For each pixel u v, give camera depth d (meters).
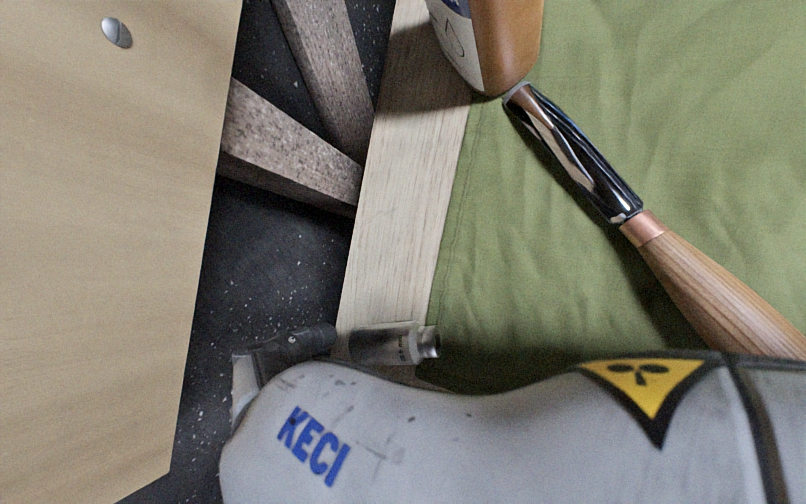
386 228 0.237
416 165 0.229
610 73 0.183
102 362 0.111
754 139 0.159
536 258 0.196
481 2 0.133
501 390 0.203
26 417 0.096
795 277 0.152
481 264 0.209
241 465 0.051
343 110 0.341
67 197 0.094
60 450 0.105
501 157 0.205
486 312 0.207
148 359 0.126
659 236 0.157
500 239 0.205
